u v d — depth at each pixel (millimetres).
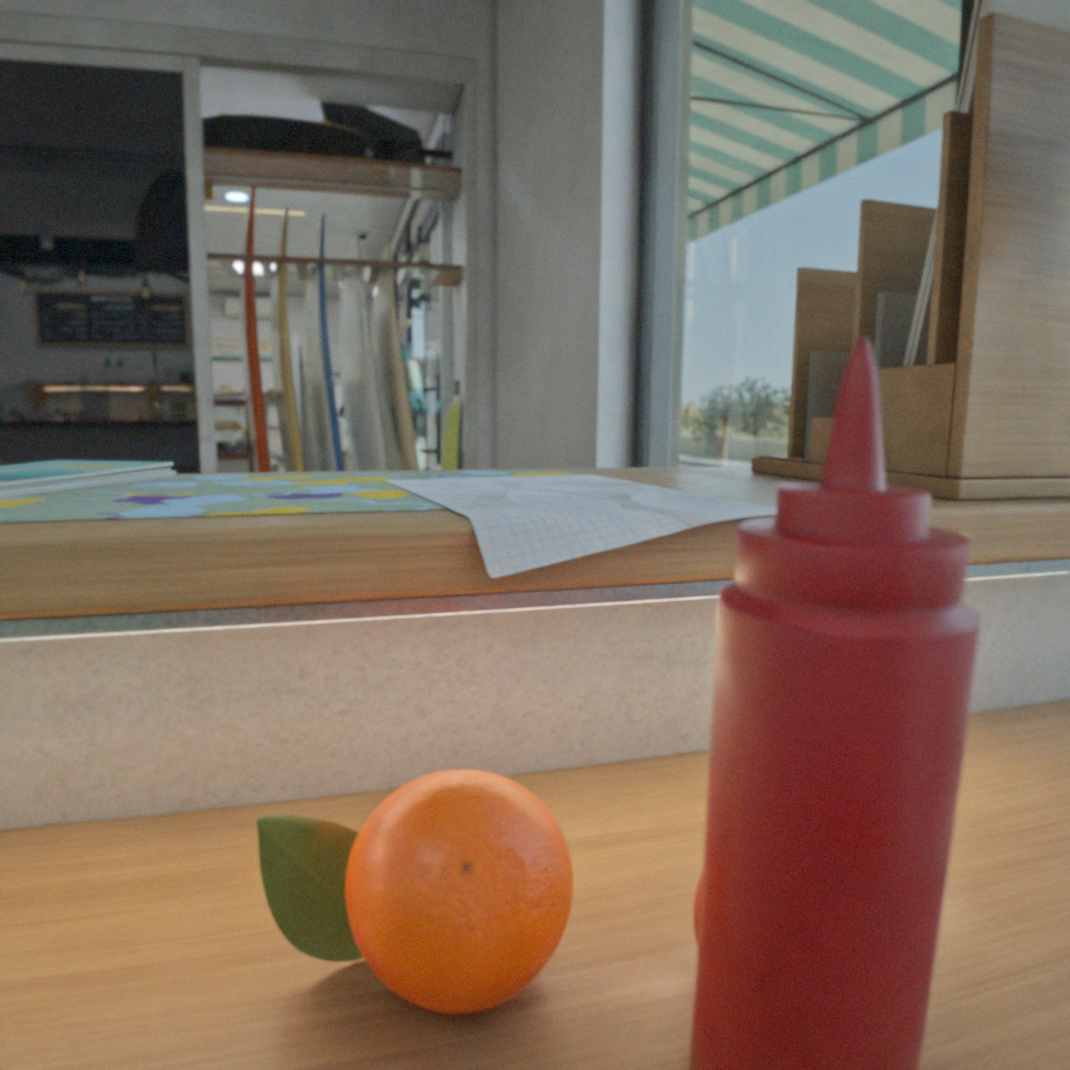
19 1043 217
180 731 352
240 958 259
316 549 288
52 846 323
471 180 3067
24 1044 217
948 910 286
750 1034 161
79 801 345
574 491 410
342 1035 227
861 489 153
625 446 2052
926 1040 224
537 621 392
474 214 3093
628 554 323
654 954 264
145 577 272
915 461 420
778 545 148
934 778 144
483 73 3006
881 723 140
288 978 250
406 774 386
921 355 439
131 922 276
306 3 2789
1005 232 373
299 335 11039
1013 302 382
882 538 146
